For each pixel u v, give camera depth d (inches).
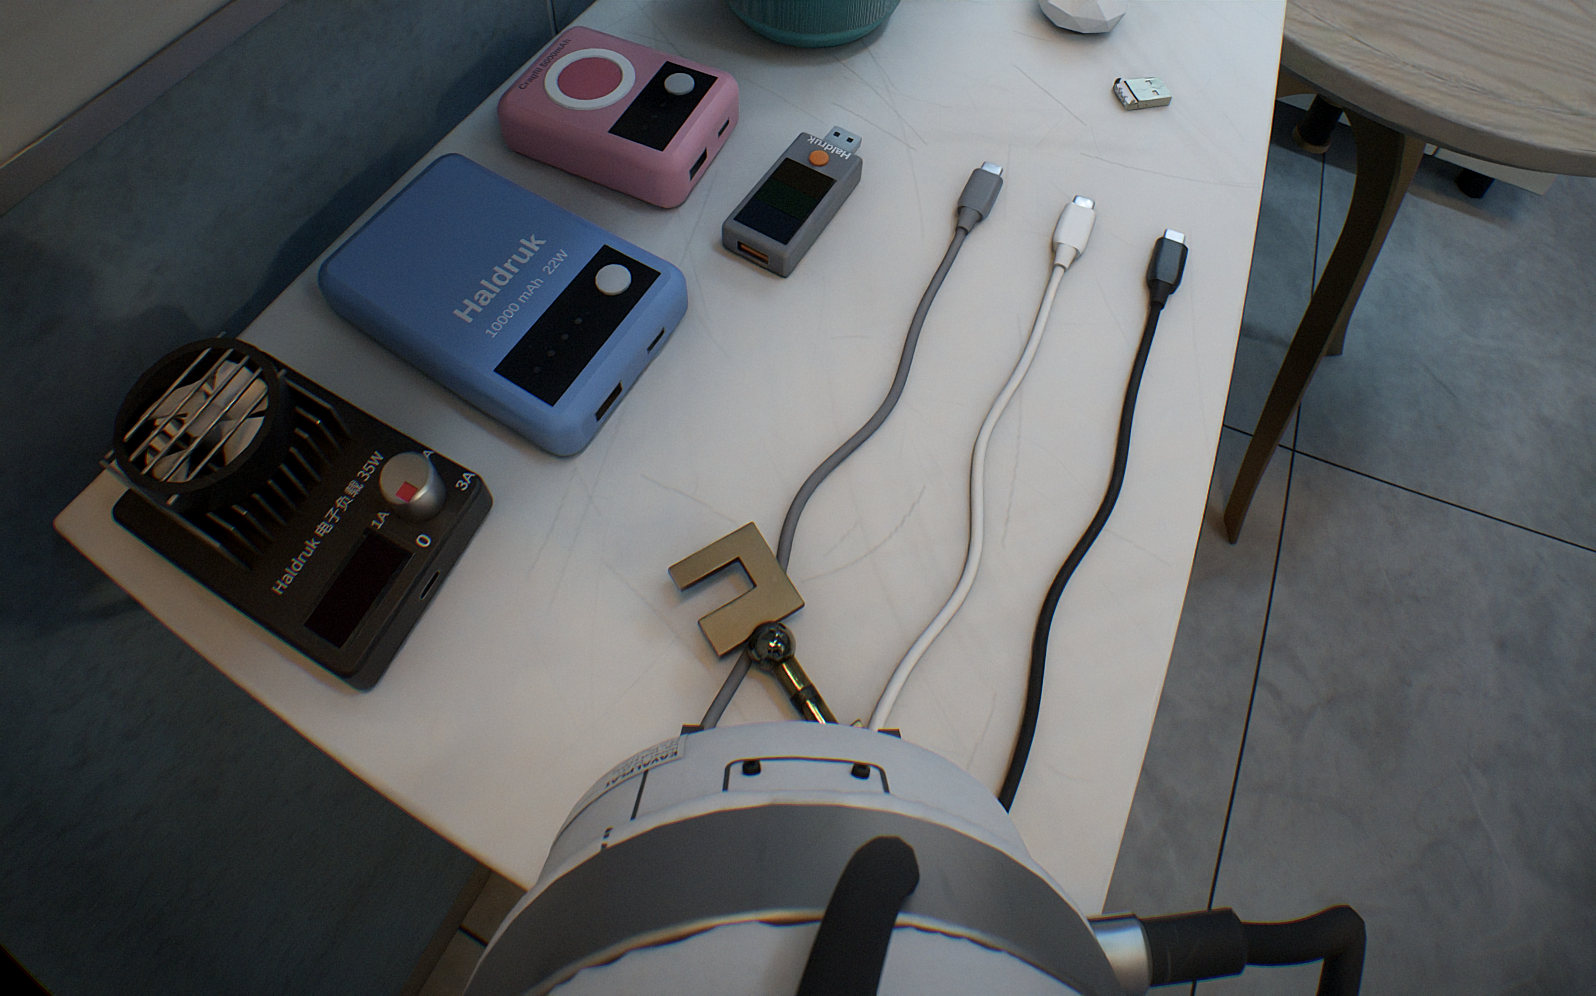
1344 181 55.73
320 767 14.97
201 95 9.47
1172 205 13.78
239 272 10.73
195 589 7.93
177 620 7.67
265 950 14.68
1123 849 28.04
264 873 14.04
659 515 9.48
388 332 9.94
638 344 10.32
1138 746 8.08
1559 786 29.65
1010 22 16.76
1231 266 12.98
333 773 15.44
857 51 15.69
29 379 8.10
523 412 9.40
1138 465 10.52
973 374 11.28
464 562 8.74
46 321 8.16
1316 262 50.47
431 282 10.40
